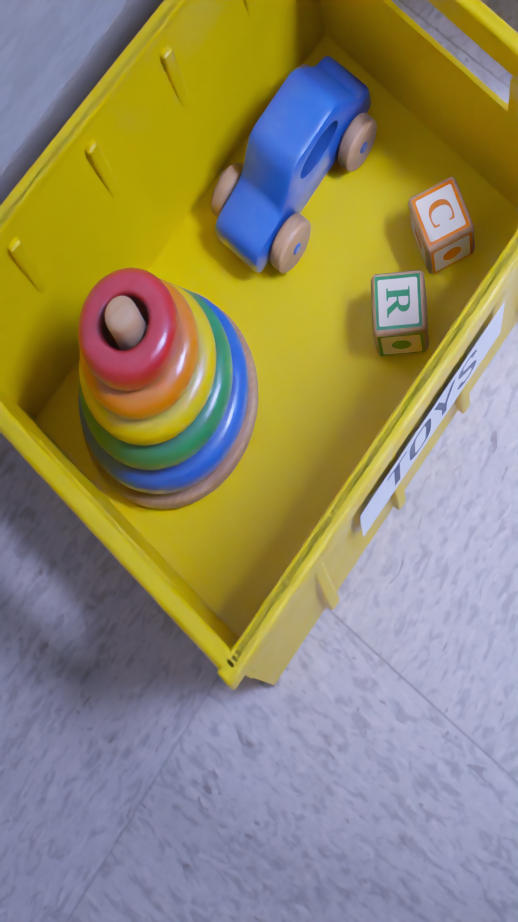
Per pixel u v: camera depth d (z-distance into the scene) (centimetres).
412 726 85.5
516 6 100.5
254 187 91.5
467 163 96.2
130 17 89.5
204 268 93.8
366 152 95.6
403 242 94.5
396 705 85.8
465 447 90.8
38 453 74.9
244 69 92.5
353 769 84.7
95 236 87.0
